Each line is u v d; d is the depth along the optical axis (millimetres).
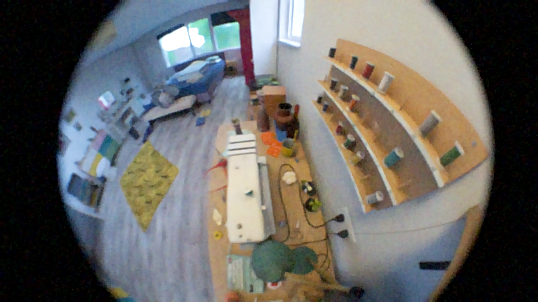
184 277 655
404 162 161
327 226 553
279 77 1404
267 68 1417
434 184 90
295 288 308
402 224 152
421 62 76
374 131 241
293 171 691
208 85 2142
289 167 706
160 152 1623
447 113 58
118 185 1116
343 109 288
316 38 391
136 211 964
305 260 402
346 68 242
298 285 316
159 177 1340
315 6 278
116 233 616
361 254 267
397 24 74
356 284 233
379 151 207
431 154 84
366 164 282
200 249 906
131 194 1090
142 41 1374
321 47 383
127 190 1109
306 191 569
